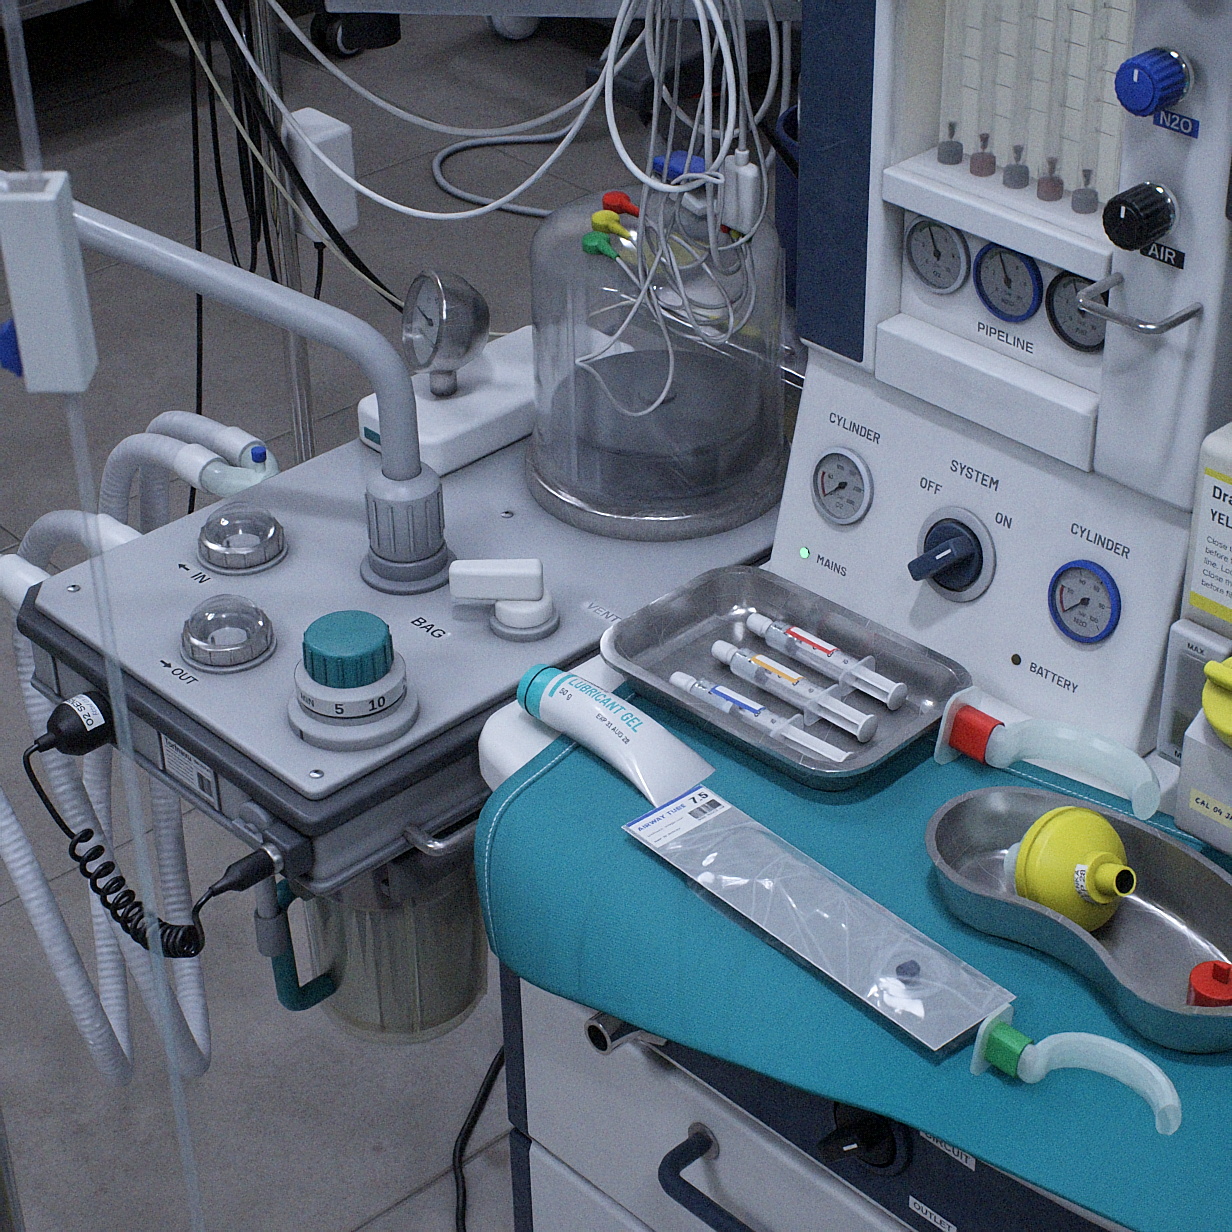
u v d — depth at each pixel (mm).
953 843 1310
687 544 1620
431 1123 2374
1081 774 1388
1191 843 1333
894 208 1411
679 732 1423
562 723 1406
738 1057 1229
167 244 1502
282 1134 2367
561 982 1319
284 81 4498
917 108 1391
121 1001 1985
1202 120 1223
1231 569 1254
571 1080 1490
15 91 4487
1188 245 1258
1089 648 1397
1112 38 1302
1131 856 1293
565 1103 1505
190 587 1591
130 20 4763
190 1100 2406
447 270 3860
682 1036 1253
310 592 1583
